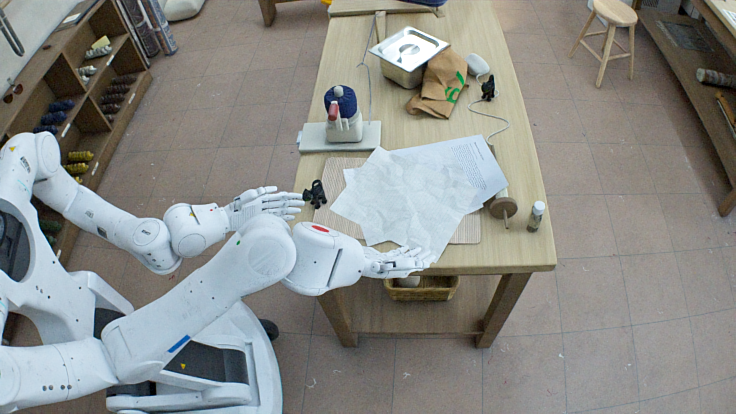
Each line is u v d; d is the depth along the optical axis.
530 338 1.504
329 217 1.013
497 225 0.946
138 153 2.399
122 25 2.433
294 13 3.076
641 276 1.553
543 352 1.460
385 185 1.044
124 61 2.690
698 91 1.884
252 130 2.361
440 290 1.343
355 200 1.031
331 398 1.479
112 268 1.935
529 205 0.964
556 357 1.438
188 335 0.613
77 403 1.512
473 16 1.449
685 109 2.070
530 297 1.603
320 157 1.131
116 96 2.548
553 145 2.036
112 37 2.508
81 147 2.383
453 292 1.378
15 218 0.586
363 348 1.584
